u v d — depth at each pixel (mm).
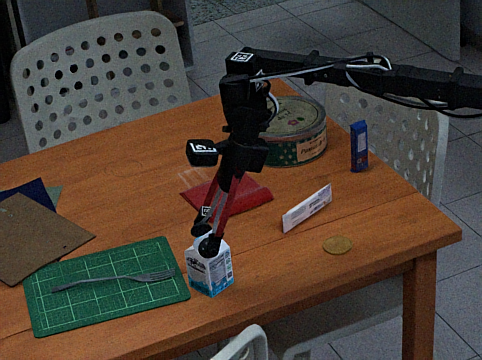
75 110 2780
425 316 2148
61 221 2175
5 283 2040
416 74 1591
